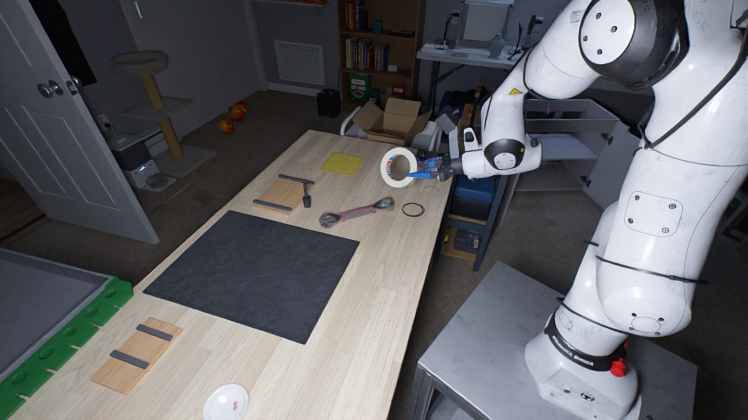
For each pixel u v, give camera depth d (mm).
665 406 673
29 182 1947
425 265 940
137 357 706
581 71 507
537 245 2108
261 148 2941
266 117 3431
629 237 448
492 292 877
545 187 2578
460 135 1522
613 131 2268
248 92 3808
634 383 638
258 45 3697
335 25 3369
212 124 3272
